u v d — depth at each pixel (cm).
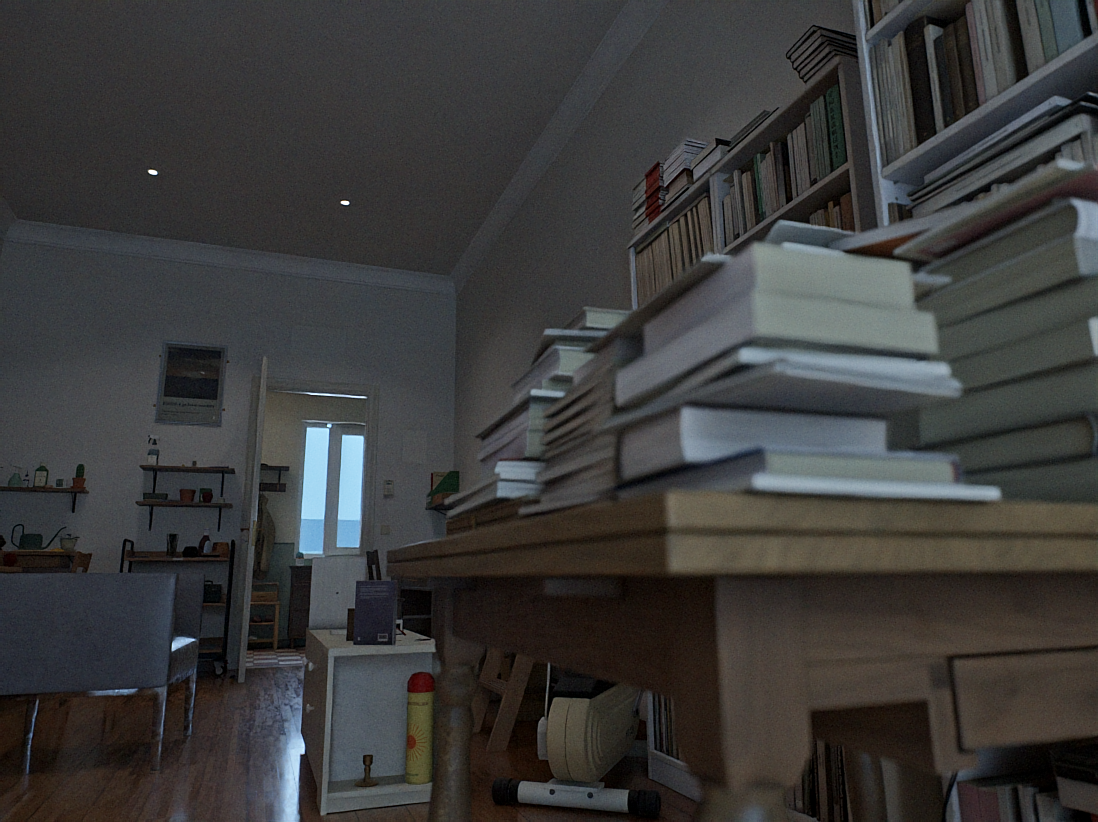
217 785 260.0
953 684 45.7
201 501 598.8
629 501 37.3
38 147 499.3
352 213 593.9
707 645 40.7
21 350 588.5
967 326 57.0
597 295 409.9
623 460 51.6
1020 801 107.9
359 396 678.1
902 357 43.6
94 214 591.6
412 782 237.3
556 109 463.8
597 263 413.0
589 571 41.2
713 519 34.5
